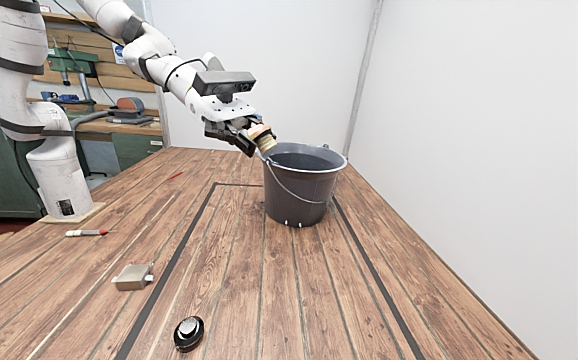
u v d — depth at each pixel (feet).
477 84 1.789
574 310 1.161
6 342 1.108
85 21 4.381
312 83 4.035
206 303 1.405
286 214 2.190
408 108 2.671
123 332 1.204
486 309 1.576
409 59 2.710
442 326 1.422
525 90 1.447
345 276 1.726
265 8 3.482
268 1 3.446
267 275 1.659
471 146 1.809
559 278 1.227
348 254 1.964
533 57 1.414
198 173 3.266
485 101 1.714
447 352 1.277
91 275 1.508
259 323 1.322
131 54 1.329
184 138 4.299
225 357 1.143
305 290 1.570
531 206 1.376
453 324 1.443
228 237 2.013
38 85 5.326
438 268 1.914
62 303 1.315
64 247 1.712
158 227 2.043
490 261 1.603
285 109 4.205
